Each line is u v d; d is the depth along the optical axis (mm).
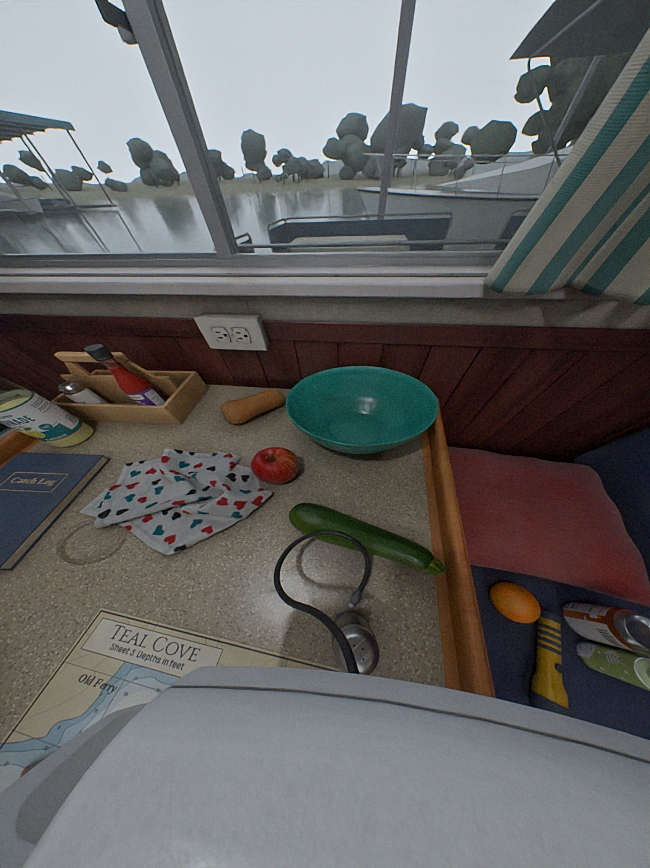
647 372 426
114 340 526
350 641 191
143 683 236
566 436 618
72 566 312
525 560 436
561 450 677
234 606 277
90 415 486
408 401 445
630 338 372
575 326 372
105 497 368
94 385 493
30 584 299
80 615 276
